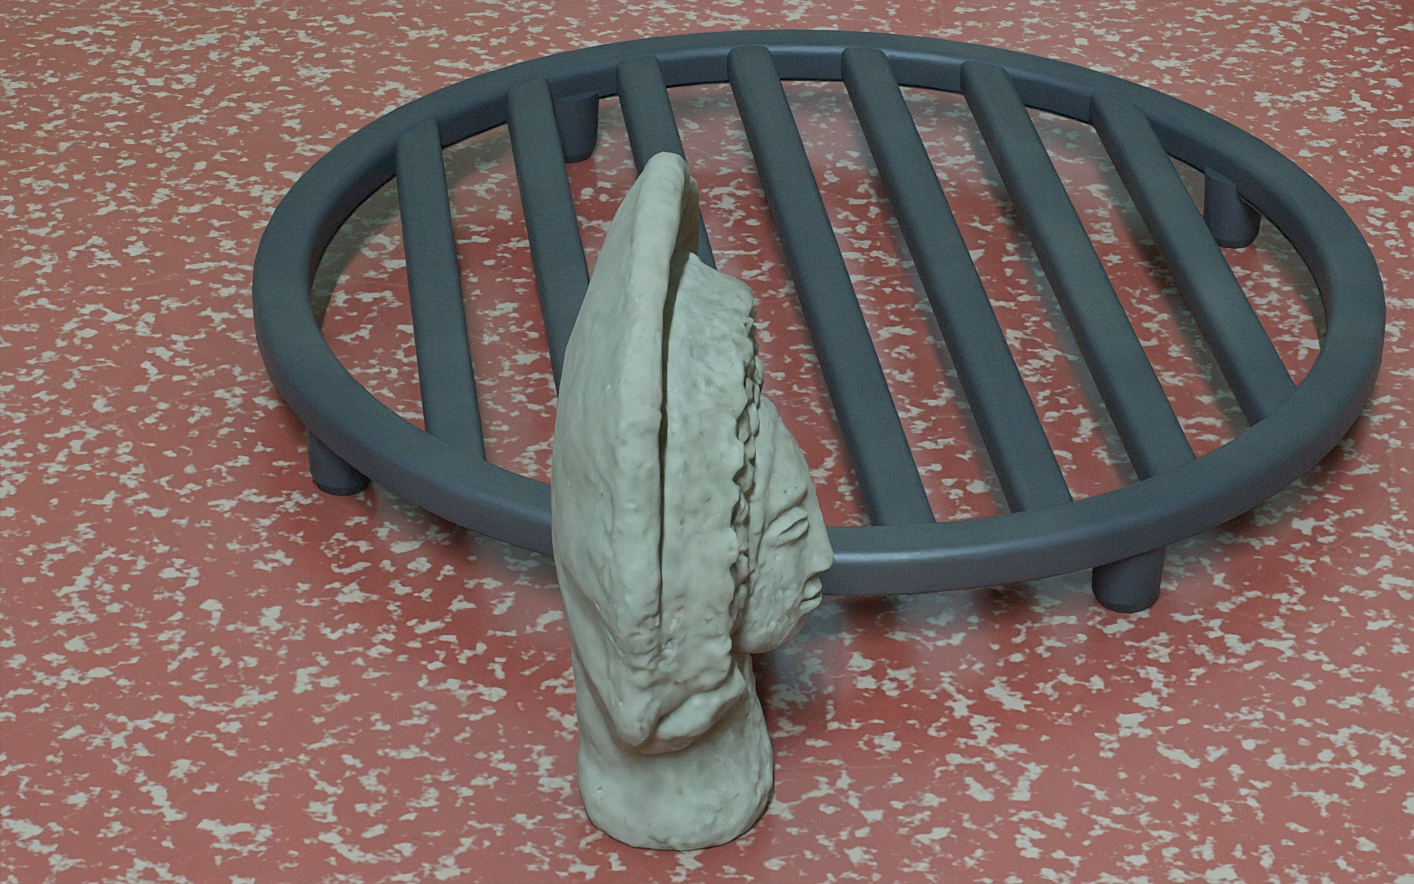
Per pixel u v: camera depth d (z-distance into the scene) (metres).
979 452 0.544
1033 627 0.501
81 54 0.665
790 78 0.637
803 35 0.638
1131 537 0.495
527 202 0.577
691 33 0.638
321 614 0.497
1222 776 0.470
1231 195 0.603
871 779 0.467
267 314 0.538
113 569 0.505
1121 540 0.495
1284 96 0.666
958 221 0.614
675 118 0.648
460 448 0.505
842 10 0.694
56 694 0.476
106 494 0.523
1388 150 0.647
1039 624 0.502
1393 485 0.540
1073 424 0.553
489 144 0.635
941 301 0.552
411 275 0.553
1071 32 0.689
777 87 0.619
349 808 0.456
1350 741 0.478
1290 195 0.588
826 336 0.539
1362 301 0.554
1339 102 0.665
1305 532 0.527
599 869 0.447
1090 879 0.449
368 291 0.584
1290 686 0.490
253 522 0.518
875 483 0.501
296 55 0.667
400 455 0.502
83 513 0.518
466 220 0.608
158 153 0.627
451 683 0.483
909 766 0.470
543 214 0.572
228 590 0.501
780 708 0.481
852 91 0.625
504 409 0.551
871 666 0.491
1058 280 0.561
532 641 0.493
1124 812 0.462
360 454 0.508
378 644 0.491
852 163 0.633
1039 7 0.699
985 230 0.612
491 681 0.484
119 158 0.625
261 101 0.648
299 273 0.550
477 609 0.500
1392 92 0.670
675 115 0.649
